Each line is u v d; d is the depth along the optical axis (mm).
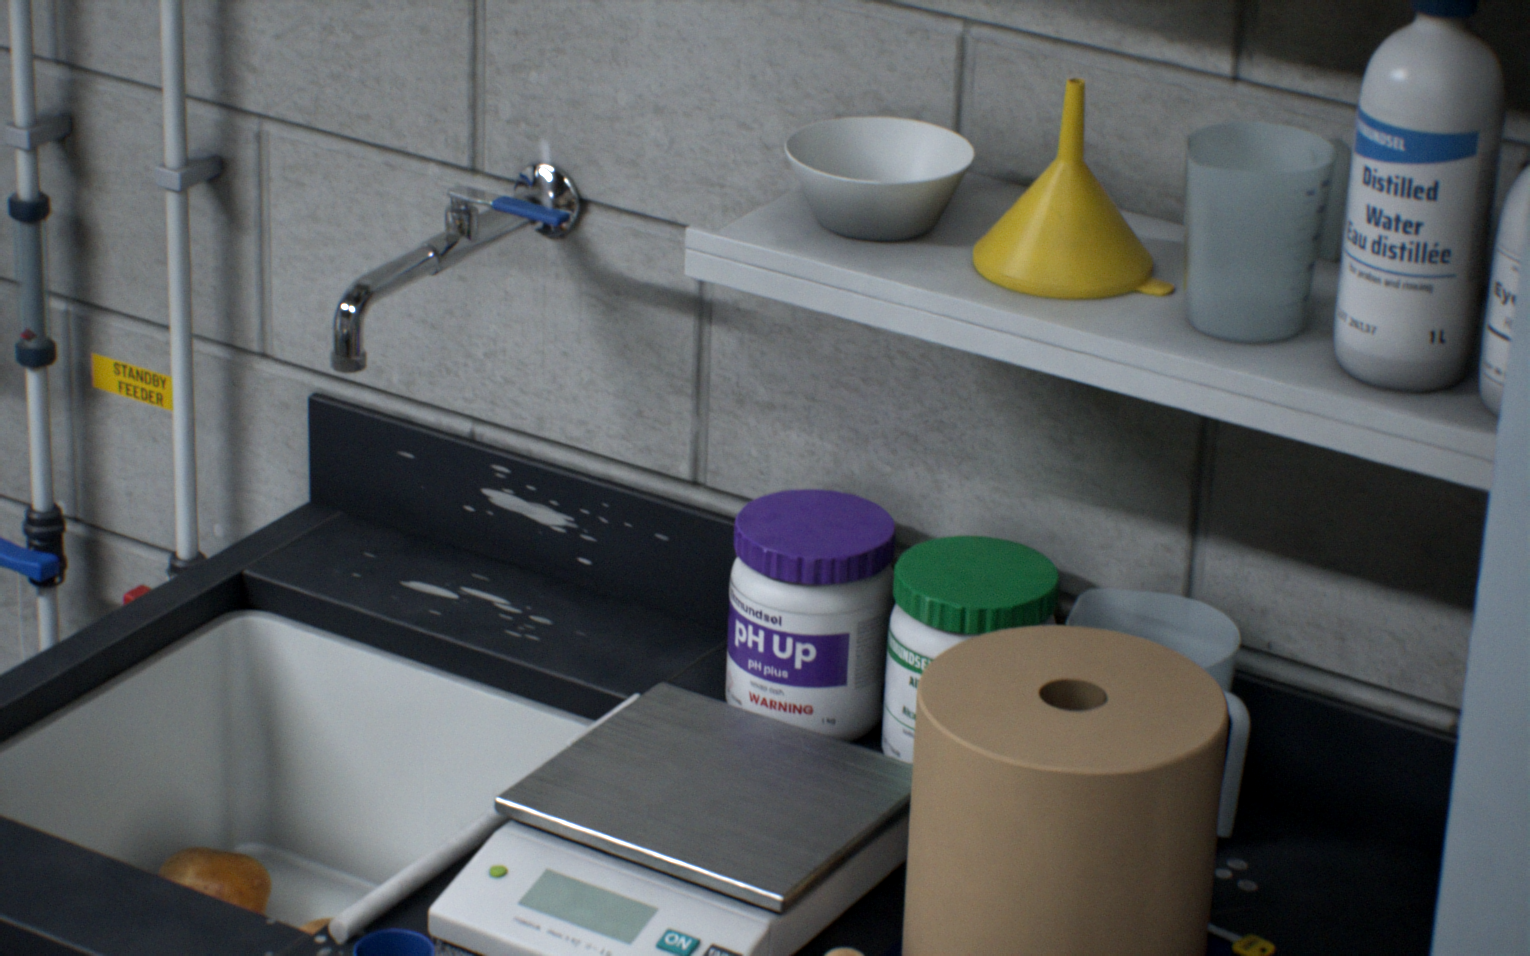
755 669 2748
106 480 3230
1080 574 2749
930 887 2419
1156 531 2703
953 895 2400
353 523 3066
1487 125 2296
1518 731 1388
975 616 2641
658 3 2768
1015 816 2351
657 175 2822
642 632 2917
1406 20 2469
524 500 2981
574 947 2463
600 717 2844
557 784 2570
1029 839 2354
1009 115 2648
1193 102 2570
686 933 2461
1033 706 2399
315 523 3063
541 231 2888
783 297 2506
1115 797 2339
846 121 2618
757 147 2767
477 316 2958
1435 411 2341
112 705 2875
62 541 3234
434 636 2903
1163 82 2578
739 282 2520
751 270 2512
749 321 2824
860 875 2553
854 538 2727
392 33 2905
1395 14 2472
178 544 3144
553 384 2942
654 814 2539
